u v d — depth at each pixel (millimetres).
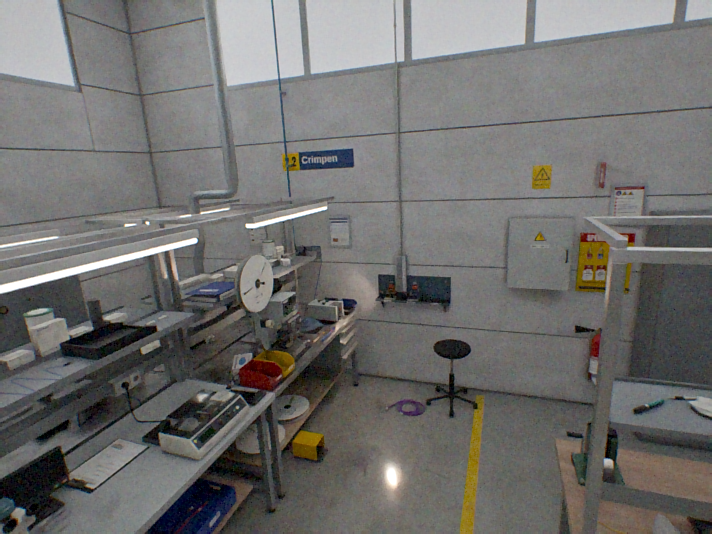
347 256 4164
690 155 3012
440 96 3488
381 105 3672
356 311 3922
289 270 3531
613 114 3108
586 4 3035
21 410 2472
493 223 3602
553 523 2511
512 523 2526
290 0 3760
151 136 4615
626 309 3416
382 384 4235
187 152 4505
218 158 4389
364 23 3593
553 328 3655
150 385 2696
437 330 4035
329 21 3690
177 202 4725
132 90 4421
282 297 2917
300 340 3093
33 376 1775
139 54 4396
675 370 2975
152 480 1840
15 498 1596
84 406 2084
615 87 3062
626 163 3158
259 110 4087
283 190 4222
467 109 3442
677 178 3073
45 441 2160
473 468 2999
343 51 3714
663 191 3123
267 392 2536
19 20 3420
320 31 3739
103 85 4101
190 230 2060
